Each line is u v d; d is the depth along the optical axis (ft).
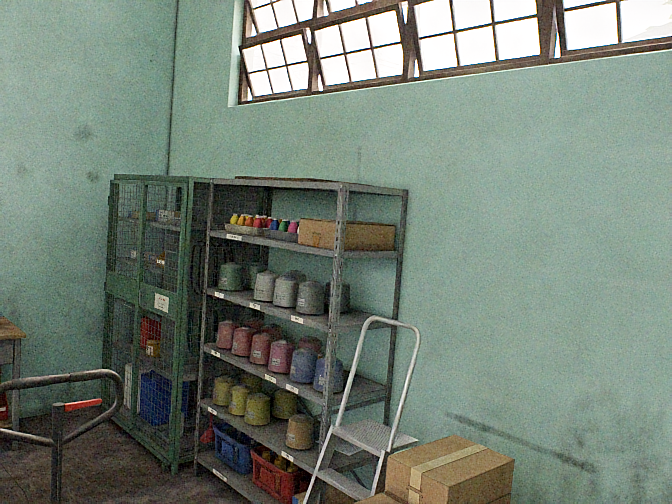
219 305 12.780
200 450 12.964
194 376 12.846
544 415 8.172
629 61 7.329
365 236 9.674
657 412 7.074
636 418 7.256
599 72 7.612
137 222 14.025
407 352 10.039
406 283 10.061
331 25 11.649
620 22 7.833
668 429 6.980
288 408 11.587
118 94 15.464
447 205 9.426
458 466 7.153
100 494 11.376
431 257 9.663
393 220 10.286
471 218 9.086
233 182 11.367
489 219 8.847
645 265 7.189
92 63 14.940
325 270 11.617
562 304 7.987
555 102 8.065
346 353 11.163
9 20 13.595
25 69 13.939
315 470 8.889
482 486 7.053
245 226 11.419
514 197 8.535
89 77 14.931
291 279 10.594
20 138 14.038
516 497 8.485
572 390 7.874
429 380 9.684
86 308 15.528
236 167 14.010
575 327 7.849
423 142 9.793
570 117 7.906
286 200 12.558
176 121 16.281
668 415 6.982
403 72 10.479
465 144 9.171
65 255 15.028
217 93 14.670
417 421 9.869
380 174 10.520
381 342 10.490
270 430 11.014
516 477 8.488
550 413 8.106
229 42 14.269
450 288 9.377
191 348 13.372
